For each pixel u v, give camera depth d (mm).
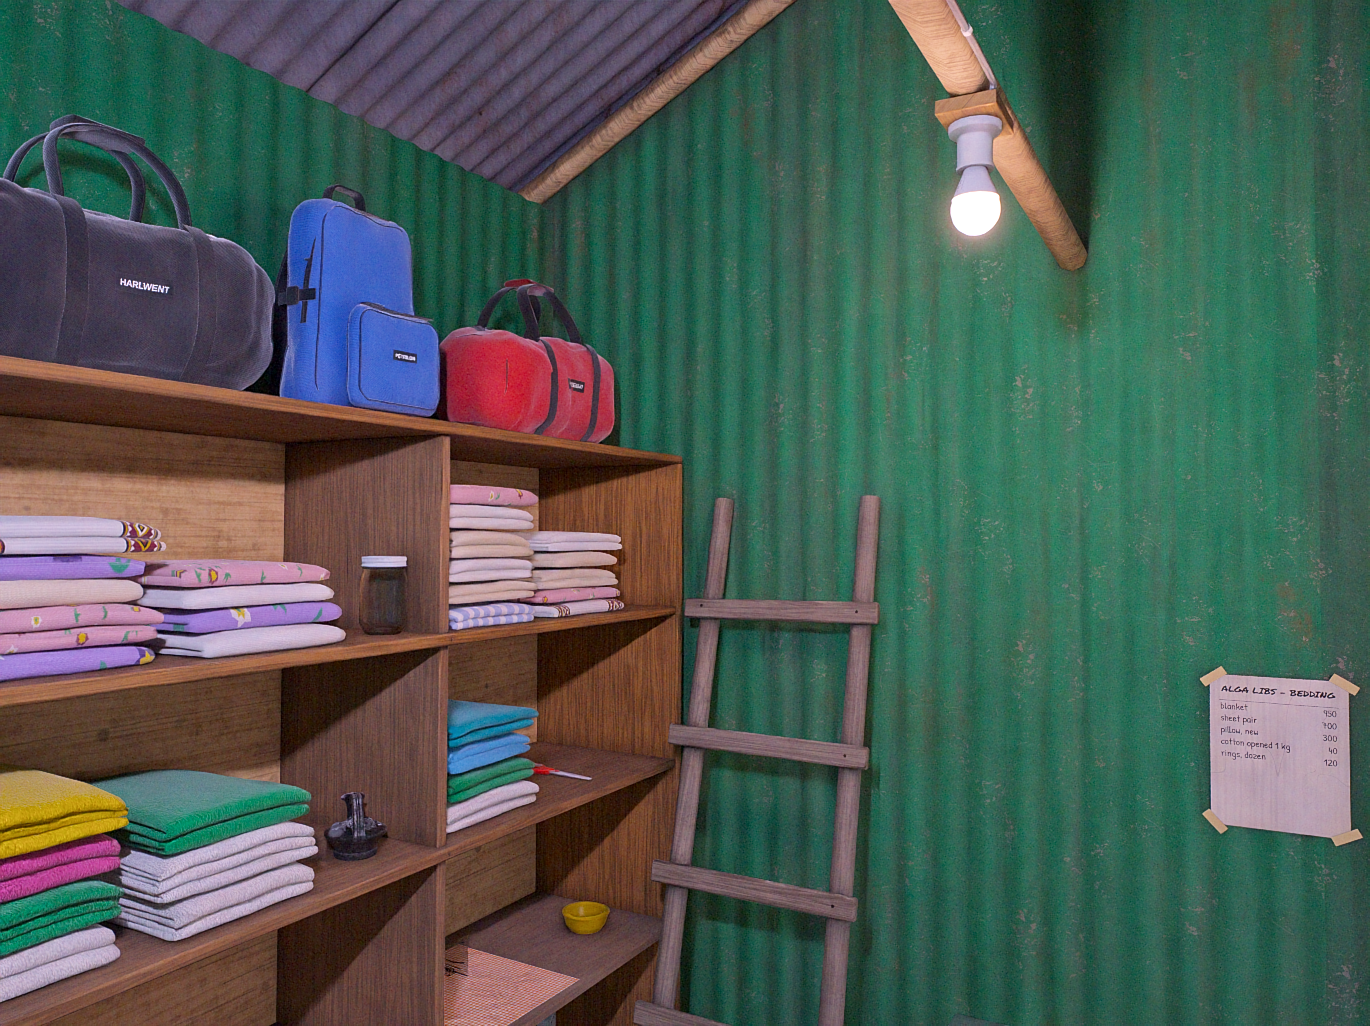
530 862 2540
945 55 1130
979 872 2095
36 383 1149
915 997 2154
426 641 1645
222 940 1309
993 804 2091
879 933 2195
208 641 1343
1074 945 2009
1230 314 1902
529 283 2162
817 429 2299
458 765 1771
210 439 1759
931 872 2151
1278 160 1873
